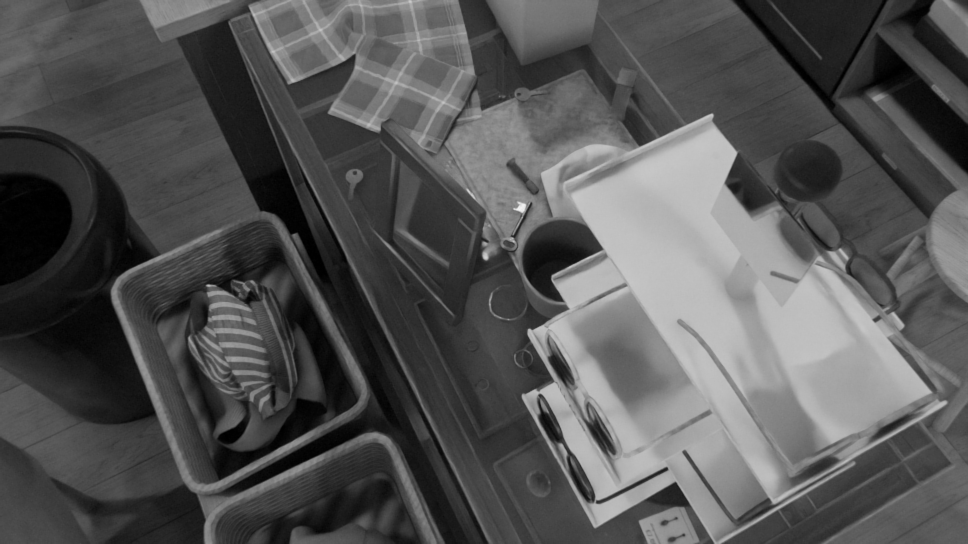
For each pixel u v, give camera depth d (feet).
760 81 7.930
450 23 4.146
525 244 3.216
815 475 2.051
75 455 6.286
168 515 6.088
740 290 2.247
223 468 4.771
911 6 6.679
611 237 2.382
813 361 2.213
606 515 2.907
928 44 6.554
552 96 3.934
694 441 2.418
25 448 6.317
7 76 7.906
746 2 8.053
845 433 2.126
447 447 3.179
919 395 2.173
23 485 4.581
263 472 4.464
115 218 4.993
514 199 3.672
